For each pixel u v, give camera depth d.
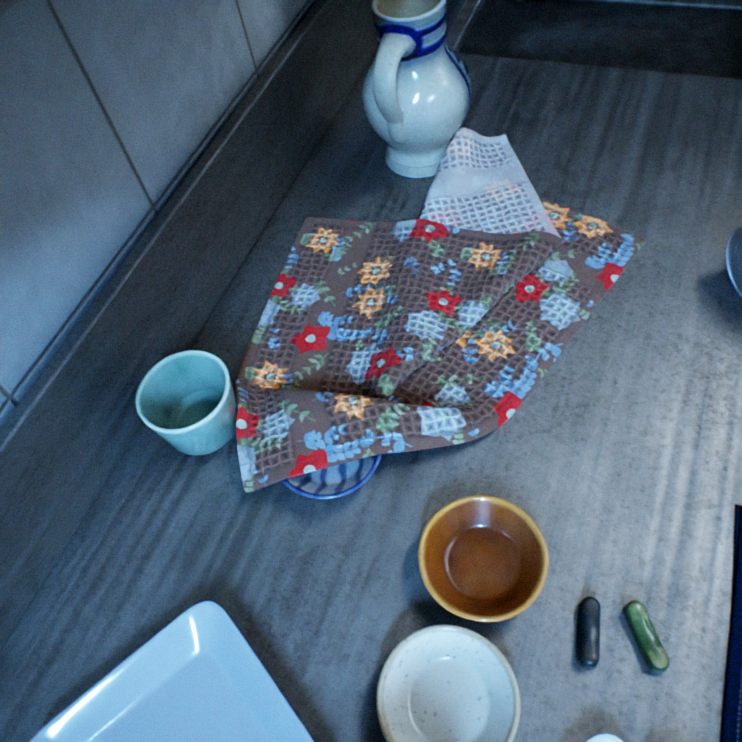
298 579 0.508
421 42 0.619
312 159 0.779
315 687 0.464
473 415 0.548
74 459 0.535
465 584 0.477
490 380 0.577
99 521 0.558
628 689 0.438
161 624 0.503
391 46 0.604
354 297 0.651
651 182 0.685
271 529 0.533
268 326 0.645
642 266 0.627
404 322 0.605
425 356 0.584
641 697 0.434
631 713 0.430
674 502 0.501
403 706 0.437
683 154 0.700
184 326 0.631
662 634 0.453
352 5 0.793
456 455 0.547
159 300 0.587
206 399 0.599
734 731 0.415
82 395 0.526
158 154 0.573
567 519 0.505
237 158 0.647
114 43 0.500
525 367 0.579
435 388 0.581
